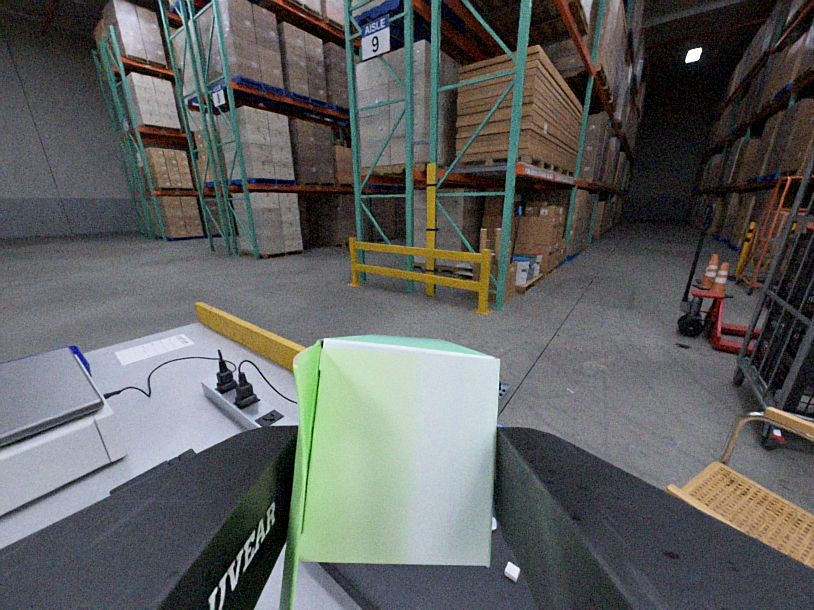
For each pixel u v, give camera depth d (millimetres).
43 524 369
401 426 87
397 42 4786
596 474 65
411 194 4169
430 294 4285
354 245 4672
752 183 7834
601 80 6079
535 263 4598
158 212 10287
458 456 86
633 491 59
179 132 10295
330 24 7397
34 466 383
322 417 87
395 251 4218
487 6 3764
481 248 3922
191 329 936
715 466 968
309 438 86
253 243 6917
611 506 54
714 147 13982
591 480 62
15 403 420
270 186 6980
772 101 7458
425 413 87
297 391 57
